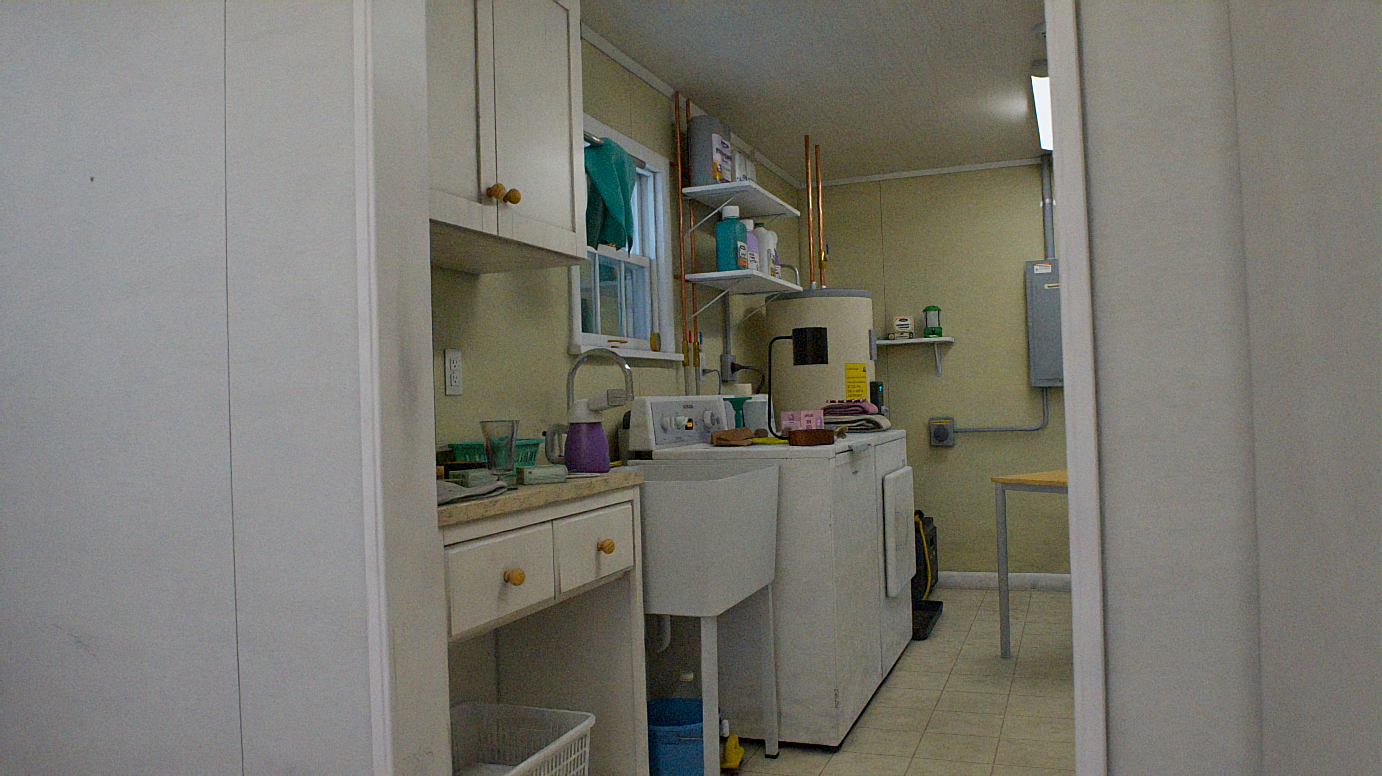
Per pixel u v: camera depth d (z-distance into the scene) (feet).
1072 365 3.763
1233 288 3.599
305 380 5.165
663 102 12.702
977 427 17.535
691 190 12.655
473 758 7.622
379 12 5.047
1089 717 3.719
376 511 4.939
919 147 16.244
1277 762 3.234
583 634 8.144
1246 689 3.568
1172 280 3.676
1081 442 3.742
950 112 14.245
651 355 11.653
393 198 5.110
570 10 8.062
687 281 13.201
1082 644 3.738
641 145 11.851
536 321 9.487
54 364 5.891
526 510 6.388
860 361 14.865
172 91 5.548
